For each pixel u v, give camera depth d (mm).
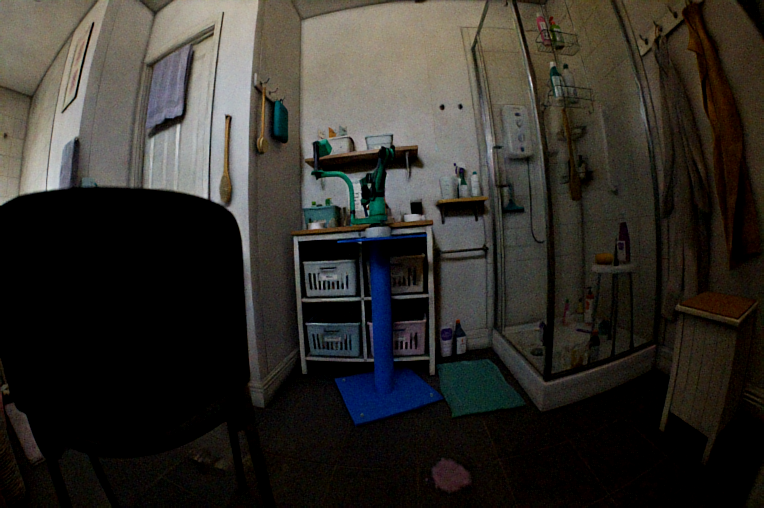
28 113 1465
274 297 1630
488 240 1928
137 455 313
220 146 1426
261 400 1343
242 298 426
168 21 1570
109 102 1312
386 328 1462
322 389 1566
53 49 1214
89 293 236
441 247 1995
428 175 2019
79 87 1110
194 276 357
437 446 986
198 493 687
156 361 311
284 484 816
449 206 1990
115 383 257
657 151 894
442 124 2006
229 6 1458
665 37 597
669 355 772
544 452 772
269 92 1598
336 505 732
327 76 2164
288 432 1140
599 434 716
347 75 2136
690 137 566
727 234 390
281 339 1675
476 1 1961
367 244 1992
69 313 214
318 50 2184
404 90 2058
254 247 1432
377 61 2097
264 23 1526
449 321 1973
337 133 2140
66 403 202
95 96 1177
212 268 378
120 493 530
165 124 1600
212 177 1431
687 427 407
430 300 1652
